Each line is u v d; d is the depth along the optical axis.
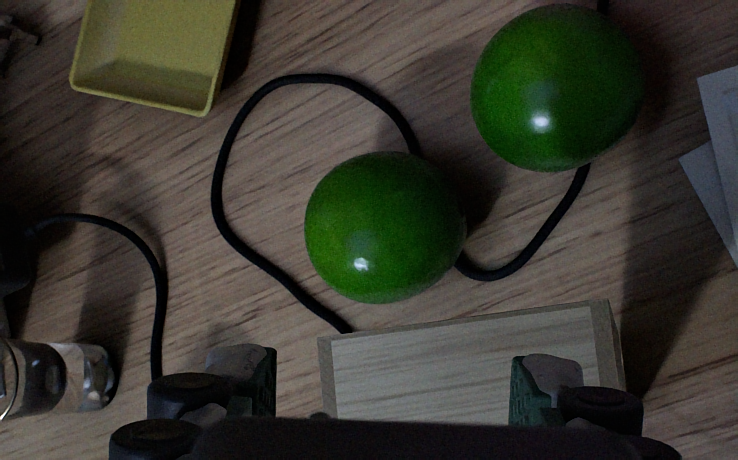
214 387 0.192
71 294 0.533
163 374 0.502
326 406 0.291
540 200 0.423
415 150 0.447
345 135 0.468
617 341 0.332
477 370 0.272
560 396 0.194
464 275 0.435
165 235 0.509
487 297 0.429
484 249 0.432
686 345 0.391
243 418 0.079
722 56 0.395
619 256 0.406
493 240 0.431
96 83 0.520
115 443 0.166
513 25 0.380
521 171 0.428
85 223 0.533
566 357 0.261
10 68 0.568
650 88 0.407
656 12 0.408
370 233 0.394
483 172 0.435
